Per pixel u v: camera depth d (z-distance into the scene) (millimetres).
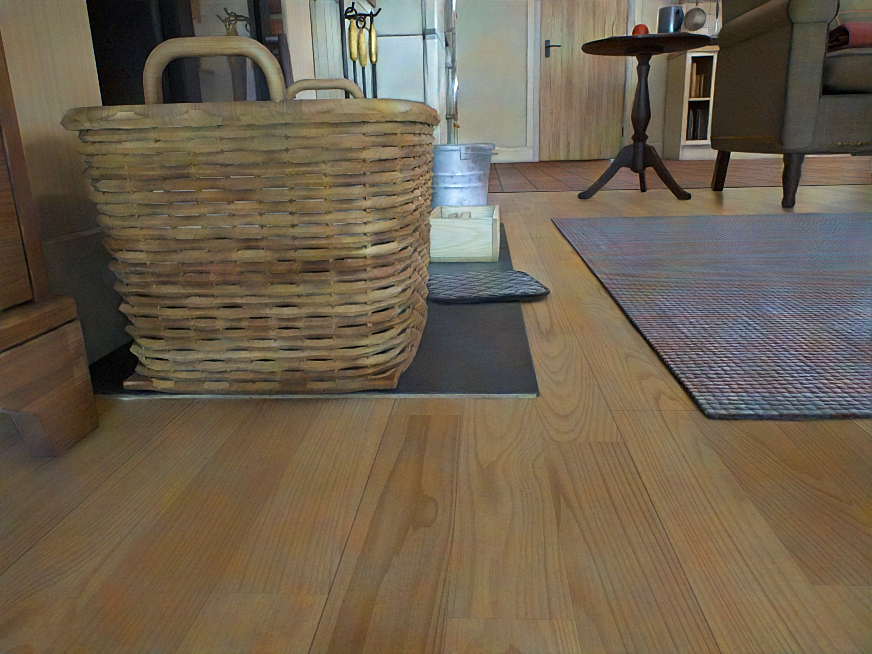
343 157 571
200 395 653
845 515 426
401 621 343
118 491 481
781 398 600
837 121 1988
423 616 346
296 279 602
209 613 353
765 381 642
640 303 948
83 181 761
